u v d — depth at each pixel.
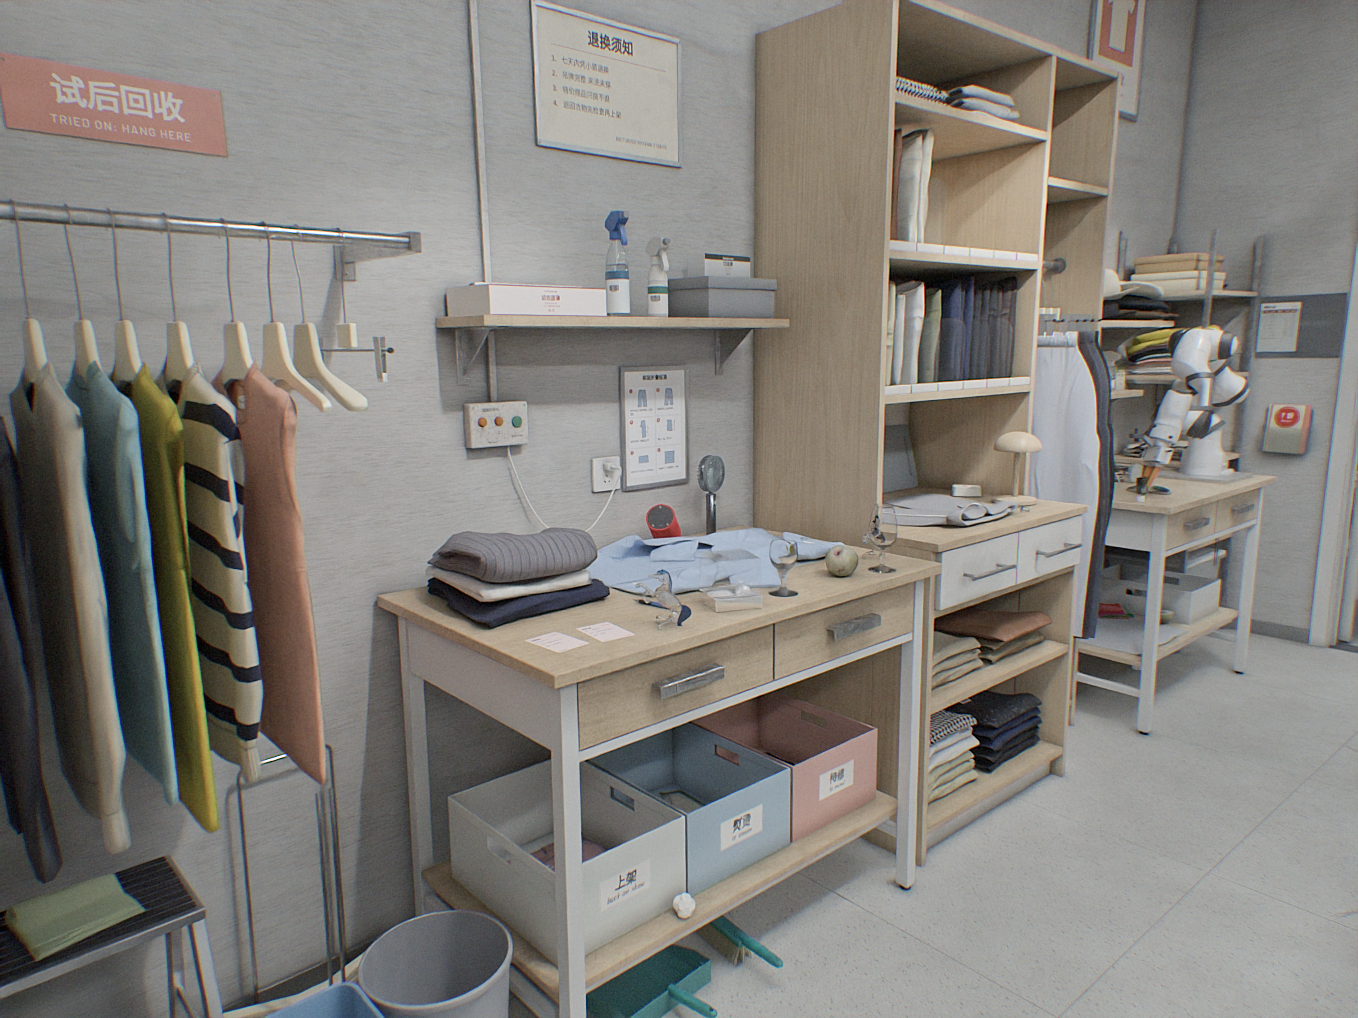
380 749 2.079
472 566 1.811
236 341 1.473
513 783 2.146
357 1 1.850
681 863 1.949
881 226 2.323
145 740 1.422
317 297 1.865
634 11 2.281
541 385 2.236
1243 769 3.044
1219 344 3.383
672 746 2.471
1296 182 4.092
